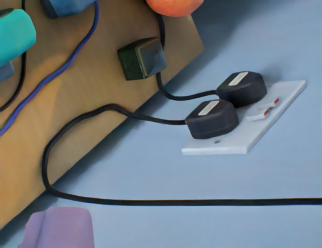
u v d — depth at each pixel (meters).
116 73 0.928
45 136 0.842
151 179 0.836
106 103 0.913
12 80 0.813
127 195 0.824
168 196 0.786
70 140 0.868
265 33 1.117
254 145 0.811
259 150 0.799
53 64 0.856
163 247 0.702
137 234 0.741
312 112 0.830
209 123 0.836
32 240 0.142
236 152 0.808
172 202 0.680
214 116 0.832
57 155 0.853
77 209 0.154
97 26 0.909
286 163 0.753
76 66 0.881
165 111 0.997
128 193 0.827
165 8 0.938
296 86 0.884
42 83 0.836
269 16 1.180
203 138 0.848
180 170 0.828
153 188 0.815
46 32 0.851
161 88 0.974
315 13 1.111
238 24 1.204
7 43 0.667
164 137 0.924
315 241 0.621
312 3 1.156
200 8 1.371
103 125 0.907
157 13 0.979
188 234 0.705
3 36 0.664
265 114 0.836
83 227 0.148
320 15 1.095
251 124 0.840
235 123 0.843
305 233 0.636
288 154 0.767
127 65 0.927
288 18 1.137
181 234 0.710
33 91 0.829
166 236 0.717
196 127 0.844
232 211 0.712
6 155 0.802
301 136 0.791
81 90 0.885
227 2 1.339
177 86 1.062
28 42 0.693
